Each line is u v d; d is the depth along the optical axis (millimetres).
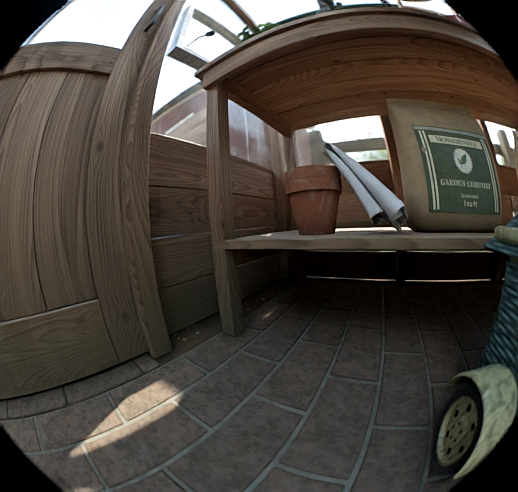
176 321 513
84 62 163
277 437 181
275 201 998
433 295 516
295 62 380
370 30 159
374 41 221
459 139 215
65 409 132
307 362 354
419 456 66
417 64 234
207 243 621
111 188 324
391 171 693
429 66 213
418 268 696
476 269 497
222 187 448
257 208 860
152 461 115
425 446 76
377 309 533
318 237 350
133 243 354
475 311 308
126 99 305
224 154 449
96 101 249
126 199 335
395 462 79
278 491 88
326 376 303
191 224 566
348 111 639
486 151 171
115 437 133
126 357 335
